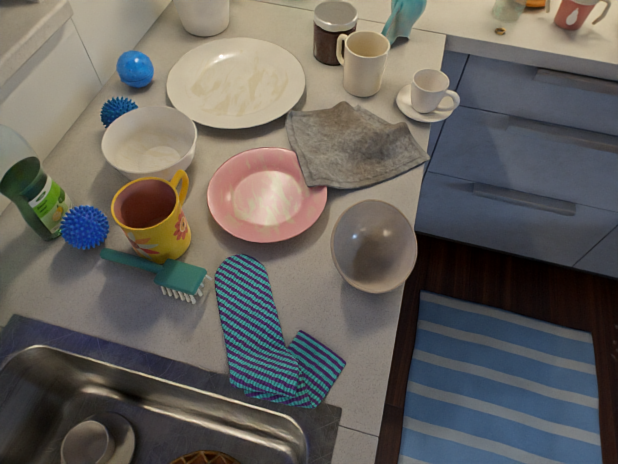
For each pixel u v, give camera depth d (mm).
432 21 1008
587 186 1258
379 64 802
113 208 585
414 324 1565
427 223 1592
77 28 760
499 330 1551
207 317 610
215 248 670
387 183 747
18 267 644
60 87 753
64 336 588
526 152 1216
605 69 955
